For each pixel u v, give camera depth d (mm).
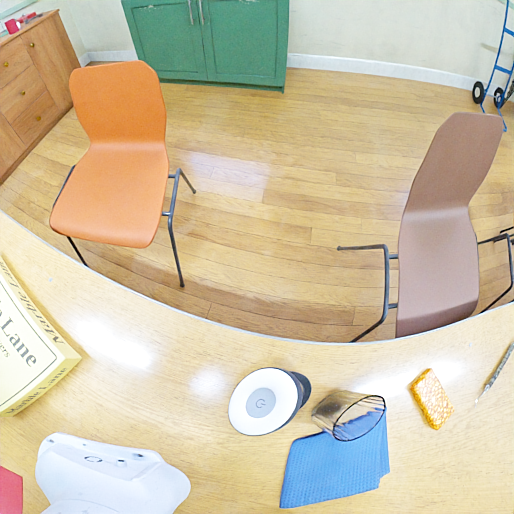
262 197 1102
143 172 860
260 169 1232
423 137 997
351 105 1393
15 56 1552
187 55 1798
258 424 87
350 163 1083
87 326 276
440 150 359
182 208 1166
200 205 1156
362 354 138
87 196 820
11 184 1539
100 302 306
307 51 1760
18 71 1590
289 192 1078
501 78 679
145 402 171
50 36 1804
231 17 1463
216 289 821
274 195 1091
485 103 847
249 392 140
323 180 1066
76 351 243
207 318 735
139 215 720
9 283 307
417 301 252
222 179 1246
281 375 134
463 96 1032
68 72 2027
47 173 1560
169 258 975
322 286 695
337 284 675
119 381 202
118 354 237
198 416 143
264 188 1137
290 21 1677
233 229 1015
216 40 1616
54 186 1455
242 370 190
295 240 888
